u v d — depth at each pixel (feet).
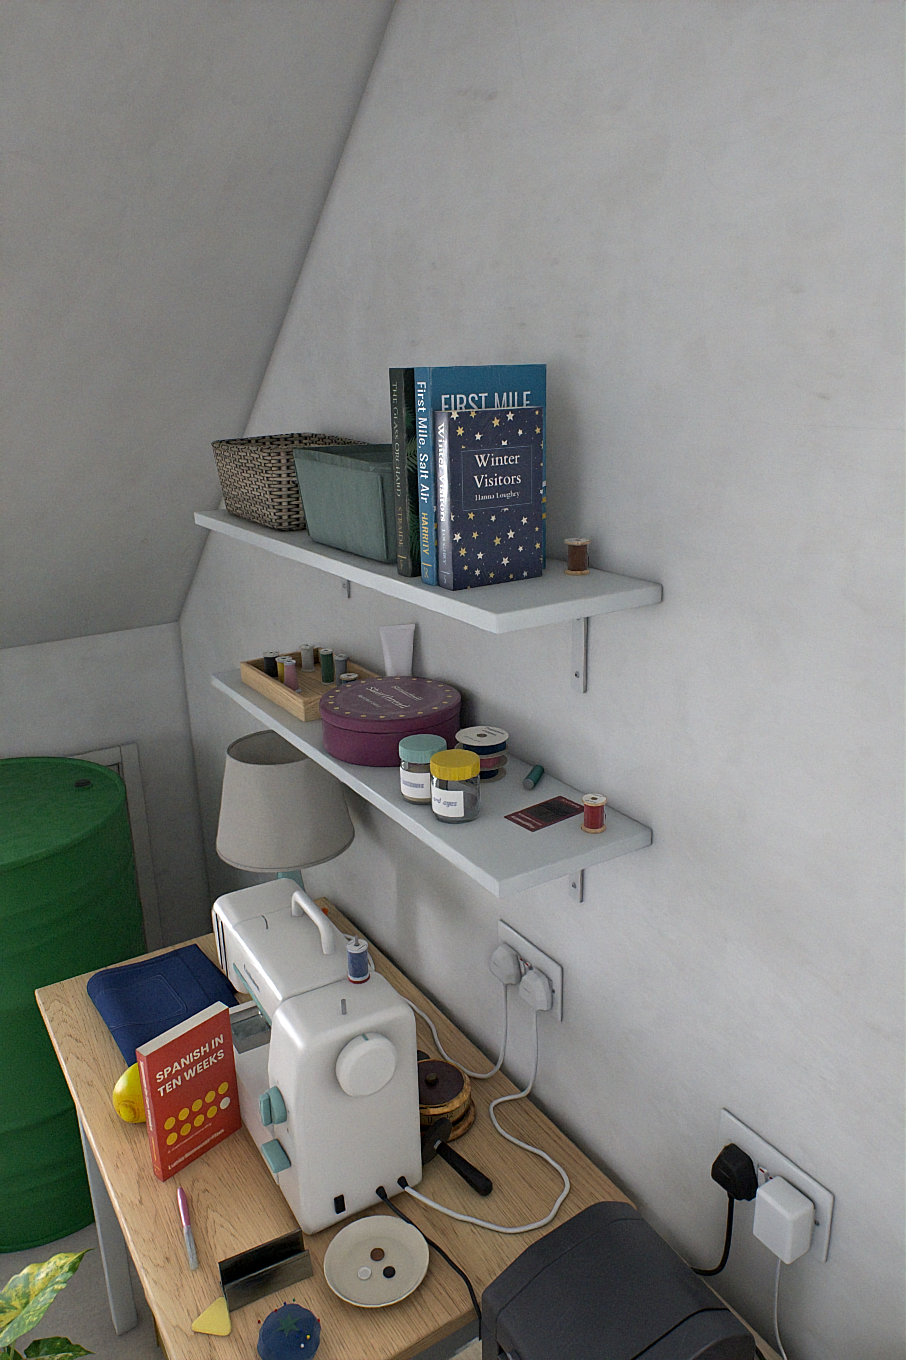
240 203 4.694
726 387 2.962
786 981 3.196
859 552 2.677
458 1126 4.435
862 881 2.868
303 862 5.330
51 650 7.980
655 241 3.095
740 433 2.948
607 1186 4.154
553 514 3.786
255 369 5.835
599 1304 3.121
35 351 5.066
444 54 3.841
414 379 3.273
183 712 8.710
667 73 2.935
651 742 3.544
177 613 8.333
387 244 4.455
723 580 3.112
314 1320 3.489
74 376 5.333
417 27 3.959
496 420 3.248
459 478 3.227
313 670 5.507
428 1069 4.601
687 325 3.047
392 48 4.137
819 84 2.527
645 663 3.494
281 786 5.257
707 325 2.980
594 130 3.231
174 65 3.954
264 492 4.590
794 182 2.640
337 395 5.149
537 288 3.622
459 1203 4.089
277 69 4.136
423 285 4.265
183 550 7.426
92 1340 6.180
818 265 2.624
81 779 7.254
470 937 4.992
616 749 3.721
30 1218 6.795
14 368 5.119
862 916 2.891
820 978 3.071
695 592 3.225
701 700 3.292
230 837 5.386
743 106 2.732
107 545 6.976
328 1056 3.717
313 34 4.053
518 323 3.755
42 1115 6.614
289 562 6.120
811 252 2.635
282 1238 3.802
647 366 3.223
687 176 2.941
